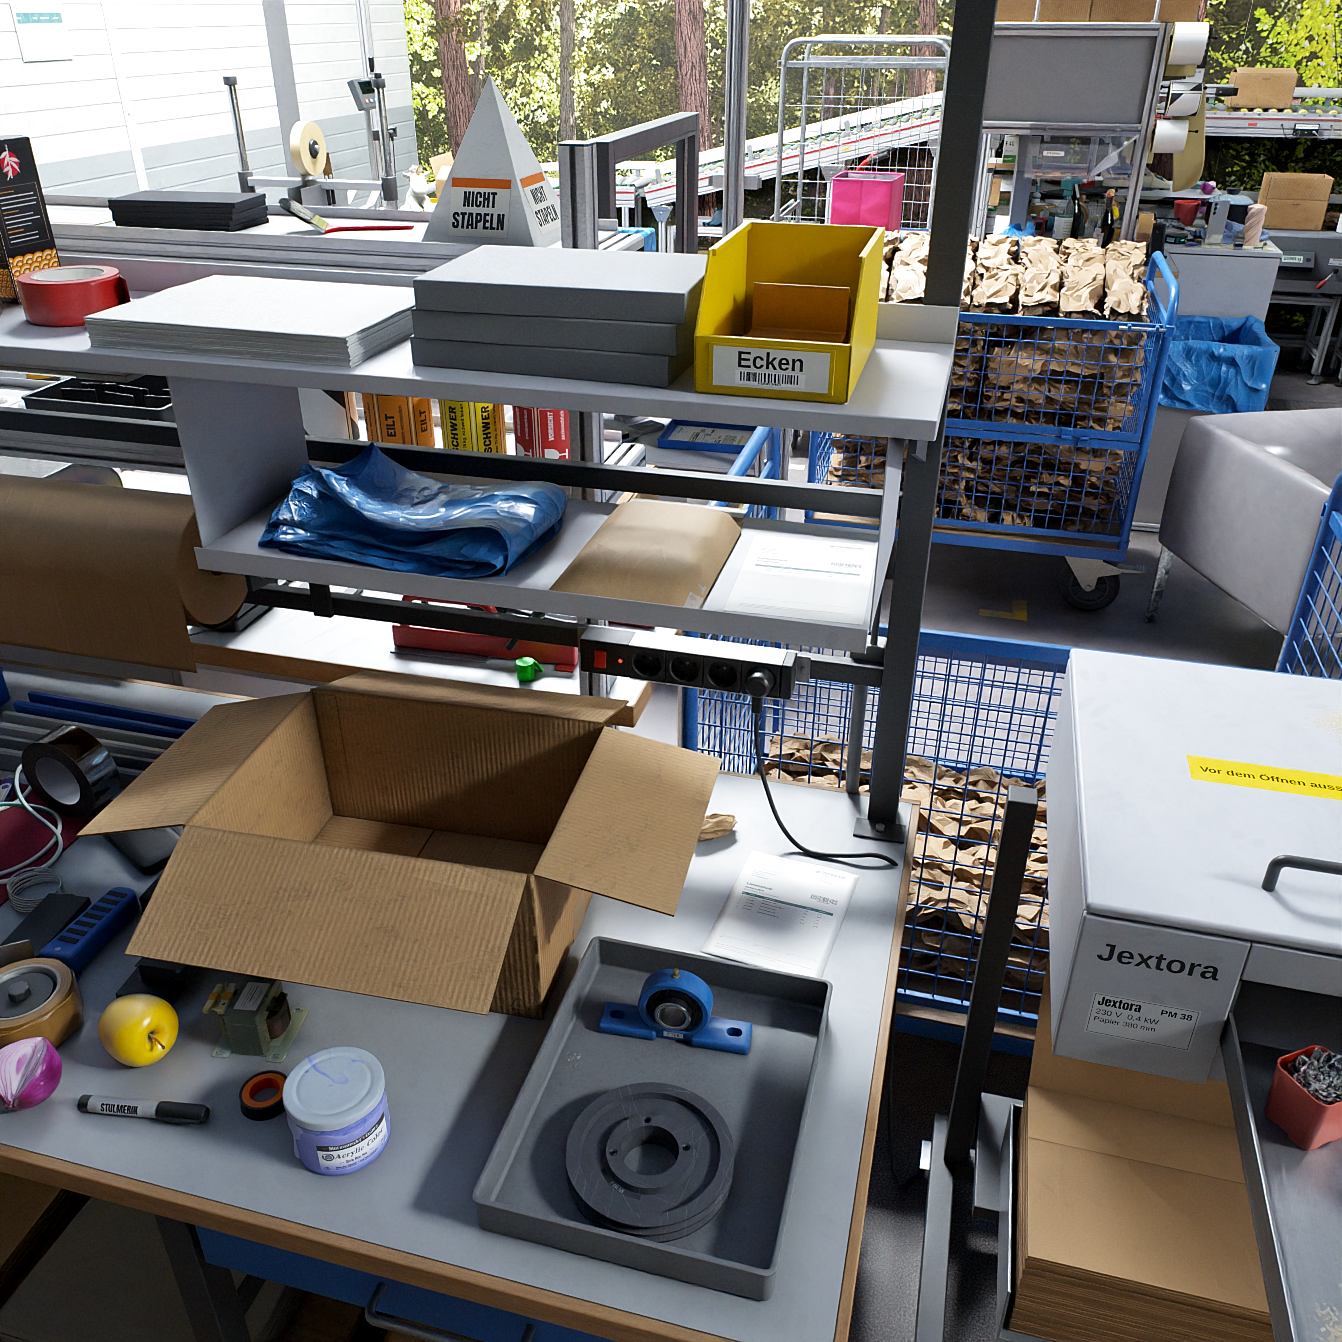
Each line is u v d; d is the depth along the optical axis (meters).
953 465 3.981
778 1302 1.031
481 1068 1.259
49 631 1.590
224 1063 1.264
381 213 1.798
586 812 1.318
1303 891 1.124
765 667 1.528
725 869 1.549
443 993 1.146
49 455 1.882
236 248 1.621
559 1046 1.276
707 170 7.289
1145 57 3.966
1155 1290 1.456
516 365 1.185
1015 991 2.017
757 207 7.842
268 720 1.491
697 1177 1.116
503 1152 1.135
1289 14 6.590
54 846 1.585
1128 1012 1.157
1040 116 4.131
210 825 1.341
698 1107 1.178
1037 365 3.725
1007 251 3.865
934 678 2.599
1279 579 3.292
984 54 1.162
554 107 7.881
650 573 1.271
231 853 1.260
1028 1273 1.505
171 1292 1.685
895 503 1.343
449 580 1.299
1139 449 3.715
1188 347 4.334
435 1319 1.180
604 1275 1.053
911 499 1.401
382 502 1.435
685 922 1.459
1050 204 5.349
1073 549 3.918
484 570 1.312
